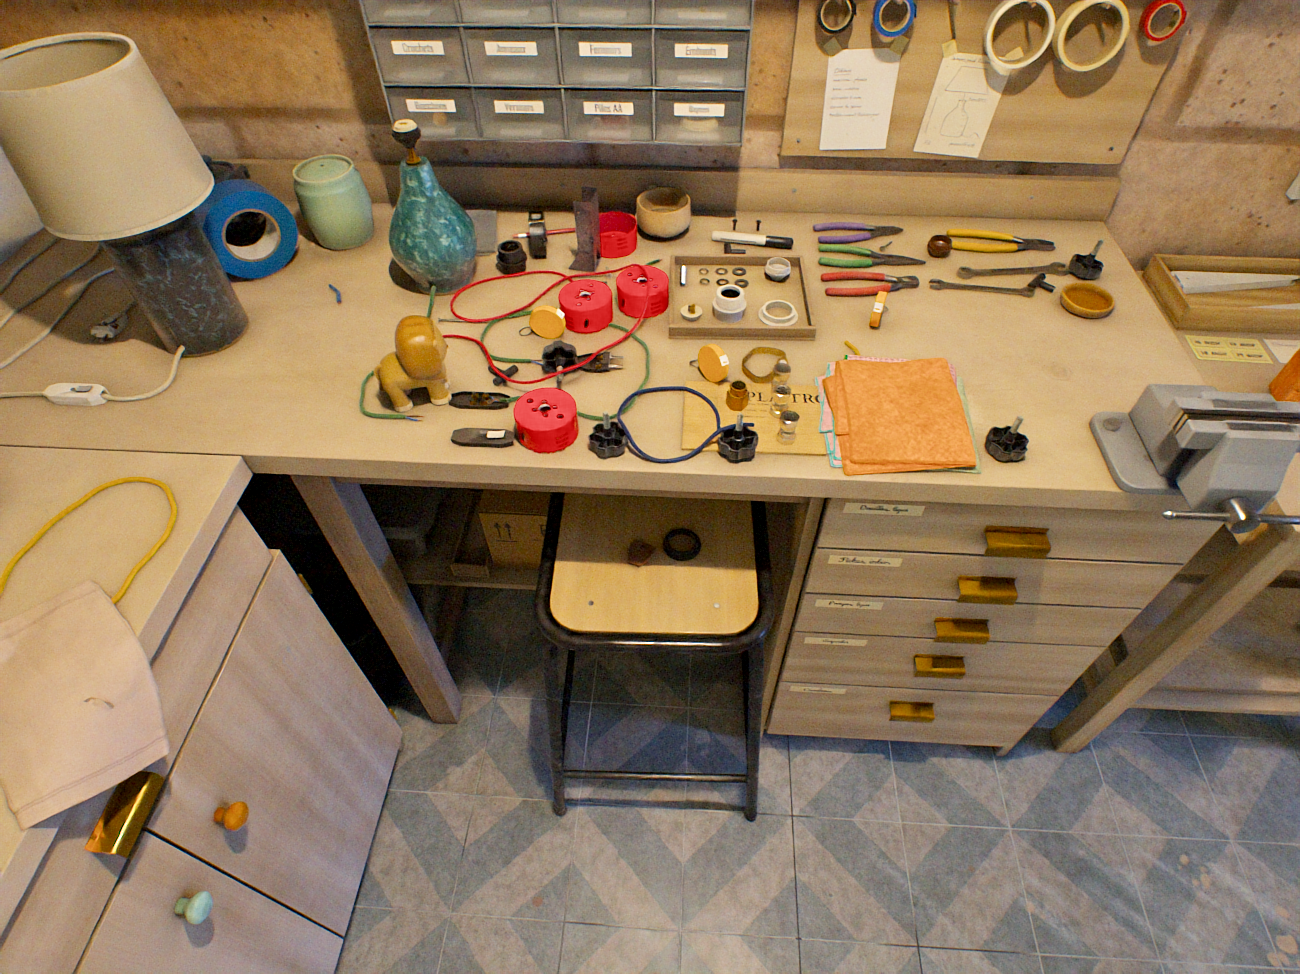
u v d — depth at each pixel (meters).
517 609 1.812
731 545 1.119
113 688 0.720
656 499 1.179
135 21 1.139
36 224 1.277
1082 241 1.222
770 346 1.049
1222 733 1.590
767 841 1.460
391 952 1.341
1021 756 1.564
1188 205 1.253
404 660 1.398
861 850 1.447
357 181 1.172
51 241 1.245
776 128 1.204
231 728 0.939
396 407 0.959
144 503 0.871
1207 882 1.400
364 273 1.179
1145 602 1.062
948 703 1.349
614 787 1.531
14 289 1.163
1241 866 1.418
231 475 0.901
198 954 0.888
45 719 0.681
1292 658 1.423
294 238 1.171
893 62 1.095
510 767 1.560
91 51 0.871
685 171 1.245
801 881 1.412
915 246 1.215
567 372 1.017
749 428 0.936
